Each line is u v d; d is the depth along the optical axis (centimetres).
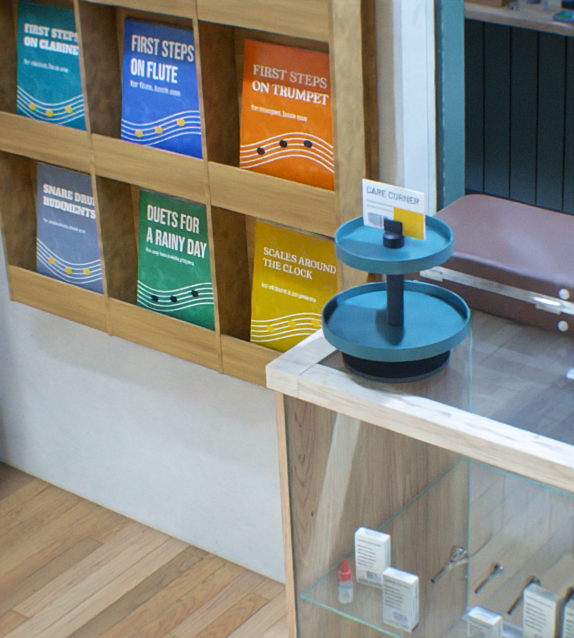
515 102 490.3
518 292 250.9
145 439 362.2
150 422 358.6
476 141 505.7
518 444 221.5
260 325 315.1
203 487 355.9
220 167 296.9
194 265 322.2
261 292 312.9
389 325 242.3
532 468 220.1
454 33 283.8
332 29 267.0
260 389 331.2
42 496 388.5
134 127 314.3
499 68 489.0
